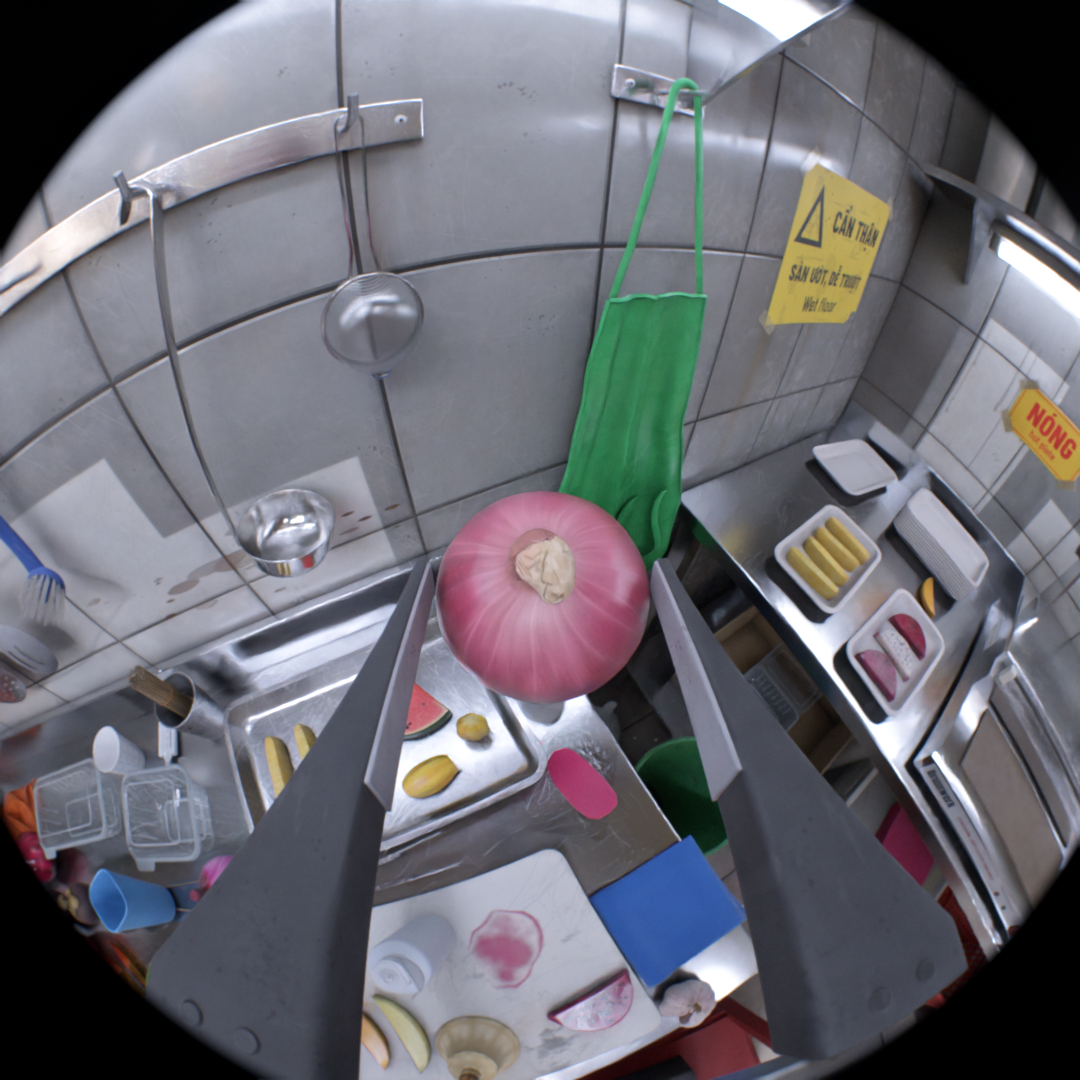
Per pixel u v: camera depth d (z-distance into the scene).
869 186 0.346
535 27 0.137
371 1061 0.157
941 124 0.258
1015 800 0.252
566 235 0.285
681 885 0.320
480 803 0.356
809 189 0.324
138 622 0.308
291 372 0.260
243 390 0.246
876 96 0.219
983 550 0.583
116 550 0.249
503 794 0.363
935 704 0.430
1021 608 0.392
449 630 0.121
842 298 0.511
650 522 0.646
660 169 0.264
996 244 0.304
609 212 0.282
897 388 0.686
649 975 0.249
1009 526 0.517
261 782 0.357
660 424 0.471
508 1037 0.196
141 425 0.208
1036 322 0.328
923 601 0.539
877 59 0.169
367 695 0.081
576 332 0.365
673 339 0.379
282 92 0.114
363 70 0.127
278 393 0.265
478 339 0.324
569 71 0.173
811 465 0.749
